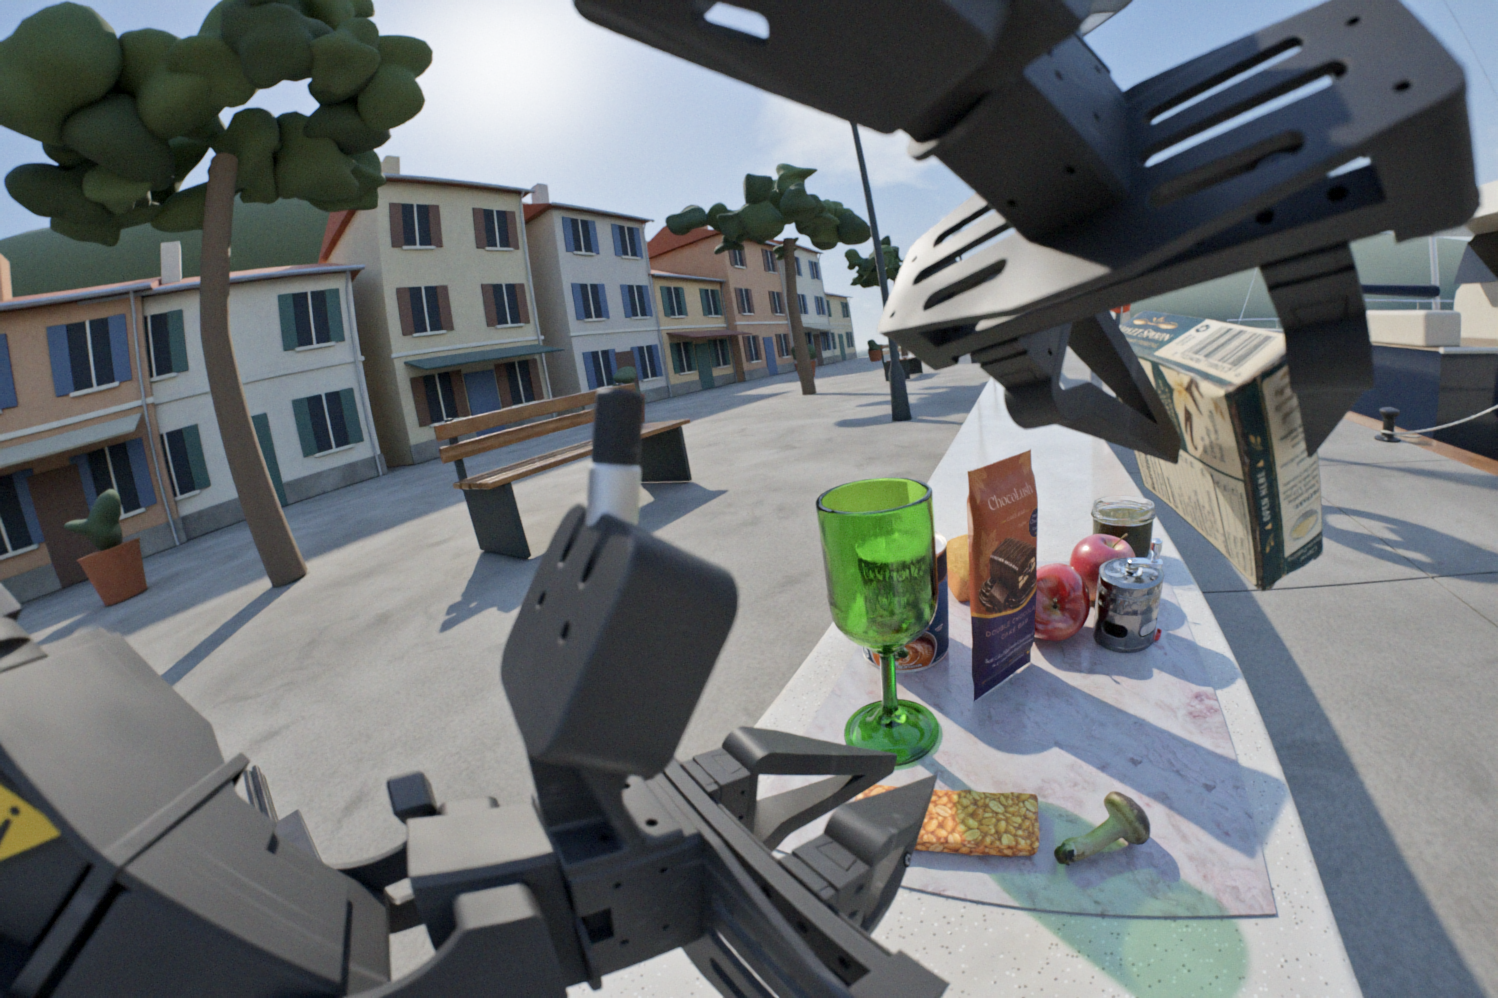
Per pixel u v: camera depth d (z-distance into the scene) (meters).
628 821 0.086
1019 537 0.339
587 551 0.090
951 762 0.300
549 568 0.102
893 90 0.059
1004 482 0.335
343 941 0.051
